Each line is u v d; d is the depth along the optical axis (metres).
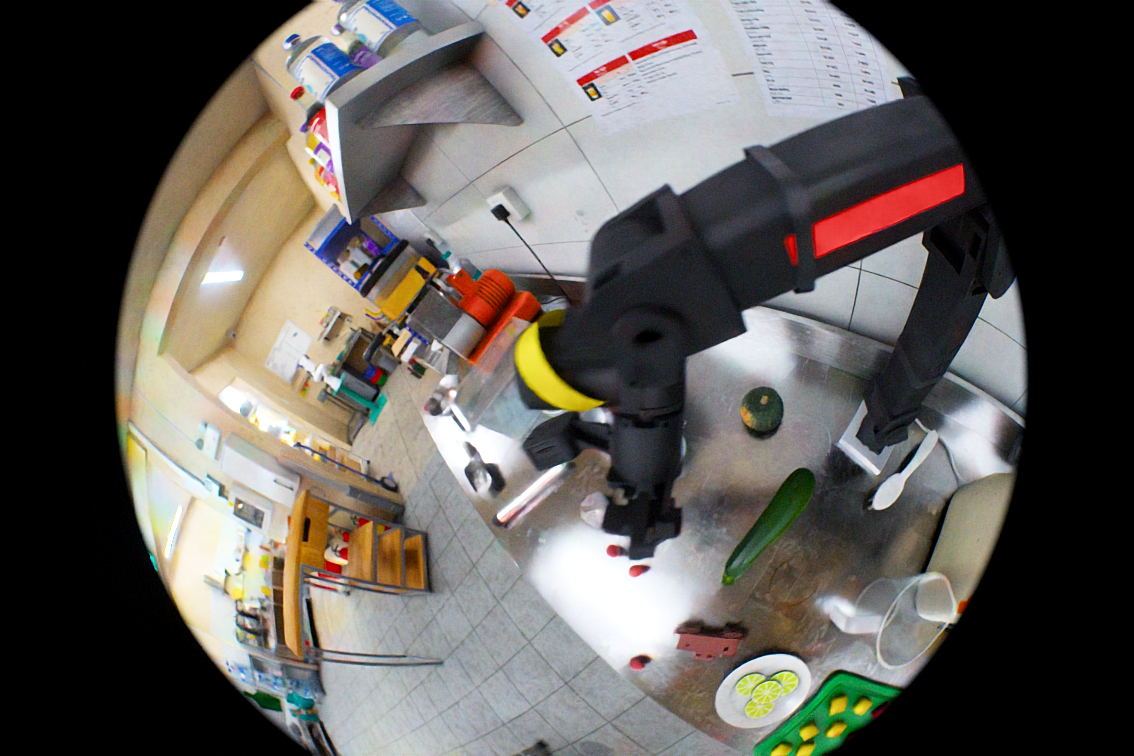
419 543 1.735
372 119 0.223
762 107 0.161
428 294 0.713
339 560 1.829
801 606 0.226
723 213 0.087
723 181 0.094
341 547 1.834
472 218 0.818
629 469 0.208
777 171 0.069
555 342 0.189
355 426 3.860
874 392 0.214
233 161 0.492
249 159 0.588
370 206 0.756
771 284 0.099
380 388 4.137
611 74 0.218
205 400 0.848
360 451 3.427
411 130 0.445
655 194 0.118
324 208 2.682
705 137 0.242
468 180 0.620
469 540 1.604
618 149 0.336
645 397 0.182
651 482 0.204
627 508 0.206
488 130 0.414
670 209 0.105
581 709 0.717
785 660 0.180
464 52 0.227
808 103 0.119
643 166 0.342
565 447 0.222
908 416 0.161
